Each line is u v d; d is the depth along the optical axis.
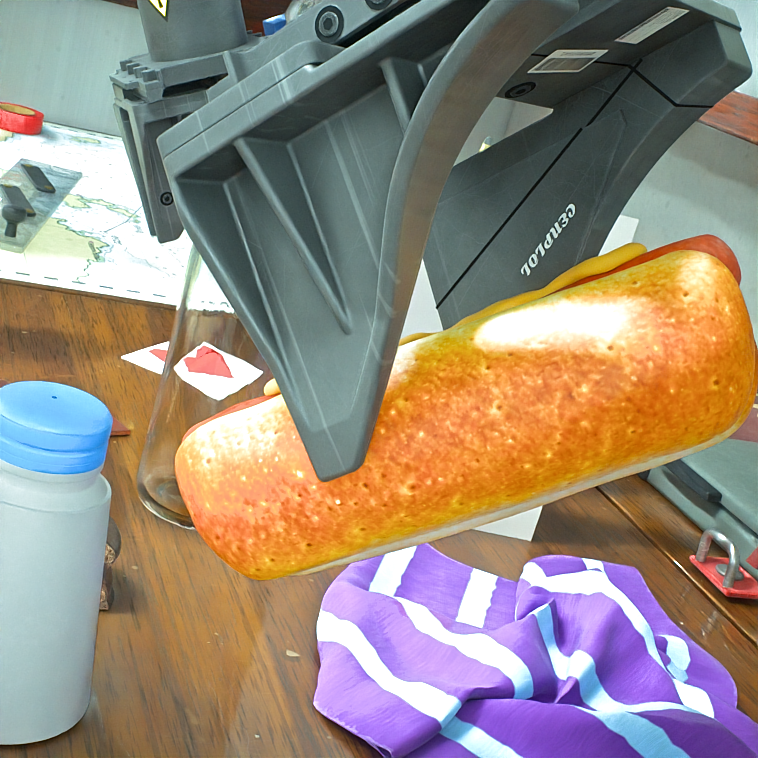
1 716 0.413
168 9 0.713
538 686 0.519
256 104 0.279
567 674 0.540
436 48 0.269
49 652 0.414
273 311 0.305
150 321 0.867
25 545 0.399
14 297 0.838
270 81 0.276
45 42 1.403
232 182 0.307
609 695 0.536
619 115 0.333
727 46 0.320
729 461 0.813
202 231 0.297
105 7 1.408
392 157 0.280
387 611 0.536
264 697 0.485
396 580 0.594
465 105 0.264
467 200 0.362
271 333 0.304
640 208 1.301
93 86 1.437
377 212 0.284
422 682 0.500
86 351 0.781
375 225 0.285
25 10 1.384
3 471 0.400
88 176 1.223
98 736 0.436
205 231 0.298
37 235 0.988
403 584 0.595
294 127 0.288
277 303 0.304
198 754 0.442
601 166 0.336
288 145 0.296
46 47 1.406
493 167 0.358
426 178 0.272
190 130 0.291
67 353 0.769
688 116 0.335
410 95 0.267
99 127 1.456
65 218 1.057
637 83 0.331
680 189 1.241
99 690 0.461
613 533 0.733
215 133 0.286
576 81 0.333
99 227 1.059
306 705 0.488
